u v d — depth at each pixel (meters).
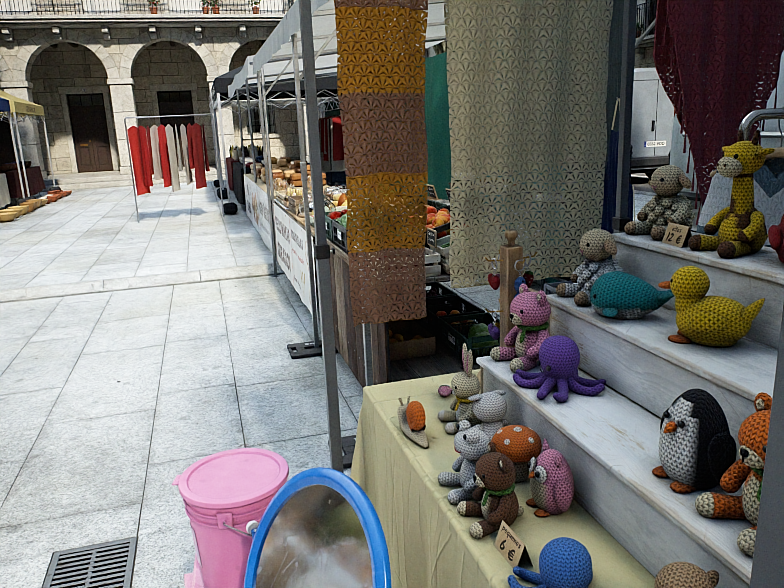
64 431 3.479
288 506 1.027
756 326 1.149
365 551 0.870
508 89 1.661
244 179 10.945
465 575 1.065
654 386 1.175
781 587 0.329
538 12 1.651
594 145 1.776
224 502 1.172
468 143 1.659
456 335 3.417
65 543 2.508
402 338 3.674
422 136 1.681
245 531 1.203
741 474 0.872
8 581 2.299
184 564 2.359
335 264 4.017
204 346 4.780
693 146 1.874
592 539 1.047
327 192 6.648
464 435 1.149
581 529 1.074
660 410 1.165
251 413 3.610
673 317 1.313
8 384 4.189
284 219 5.936
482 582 0.997
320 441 3.254
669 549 0.912
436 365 3.370
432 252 3.107
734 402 0.992
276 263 7.153
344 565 0.893
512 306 1.428
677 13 1.747
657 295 1.276
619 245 1.511
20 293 6.437
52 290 6.512
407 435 1.406
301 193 5.990
